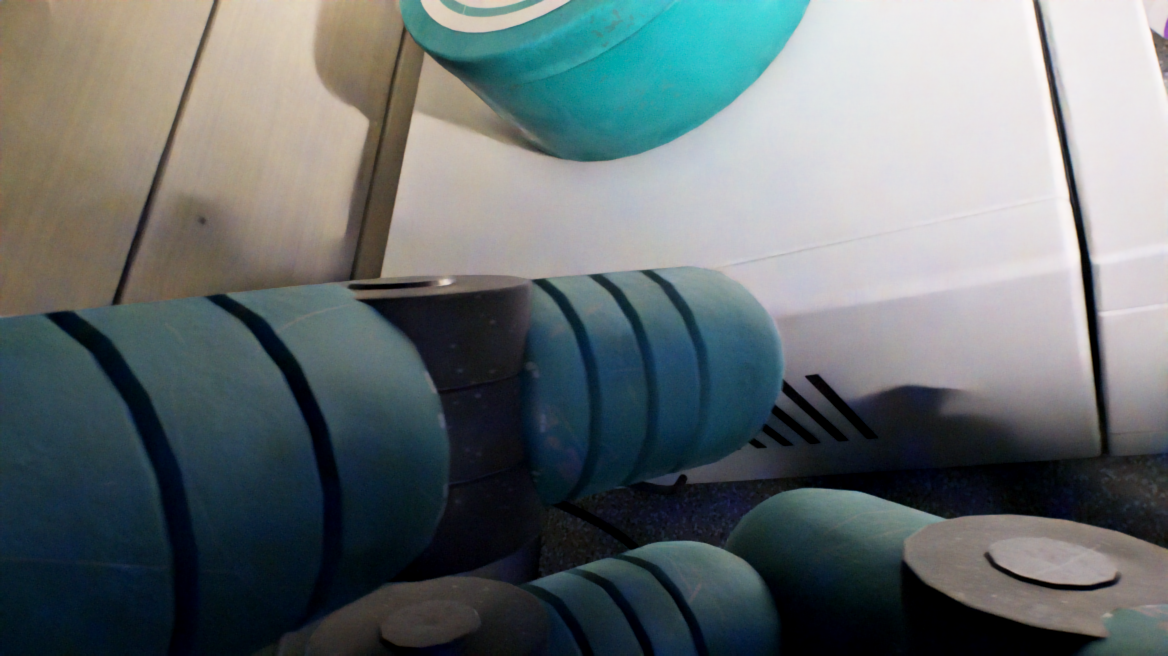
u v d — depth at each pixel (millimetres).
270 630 56
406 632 83
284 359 57
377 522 60
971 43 294
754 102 339
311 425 56
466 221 411
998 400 367
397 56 621
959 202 274
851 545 101
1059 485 462
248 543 50
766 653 97
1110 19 271
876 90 309
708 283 92
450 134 447
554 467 78
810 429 429
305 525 54
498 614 87
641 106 333
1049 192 259
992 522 100
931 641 84
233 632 52
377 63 595
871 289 280
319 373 58
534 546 669
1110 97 262
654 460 86
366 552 60
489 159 420
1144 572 85
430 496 65
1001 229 263
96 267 397
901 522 102
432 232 423
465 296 70
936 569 87
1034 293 267
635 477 88
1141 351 305
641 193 354
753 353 90
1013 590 82
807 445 458
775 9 325
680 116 341
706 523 571
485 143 427
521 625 84
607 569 99
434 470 65
